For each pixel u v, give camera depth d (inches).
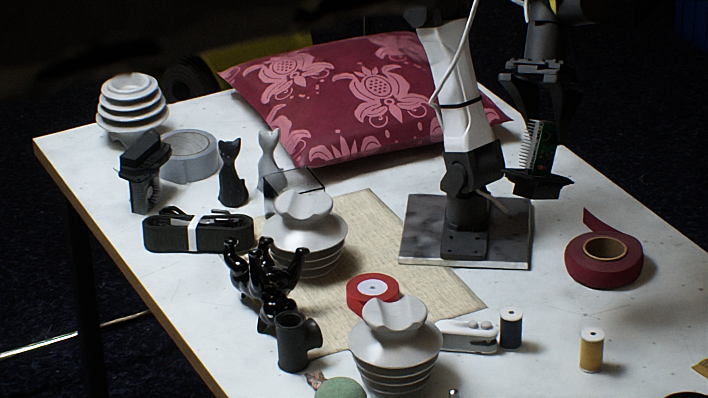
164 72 176.39
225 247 95.61
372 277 96.74
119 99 110.61
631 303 95.71
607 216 104.24
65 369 143.62
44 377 142.64
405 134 109.45
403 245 100.62
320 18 12.73
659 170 172.15
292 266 93.99
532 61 87.20
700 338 92.50
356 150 108.17
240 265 94.91
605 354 91.40
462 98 97.40
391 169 110.00
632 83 189.94
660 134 179.04
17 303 152.76
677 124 181.00
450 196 100.51
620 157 174.71
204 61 163.71
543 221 103.86
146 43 12.11
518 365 90.71
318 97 111.07
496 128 114.75
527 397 88.18
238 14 12.37
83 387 141.31
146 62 12.27
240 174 109.82
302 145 107.57
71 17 11.75
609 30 202.77
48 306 152.25
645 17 206.06
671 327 93.51
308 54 116.43
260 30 12.54
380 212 105.08
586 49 198.07
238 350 92.46
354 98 110.81
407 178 108.91
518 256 99.28
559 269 99.02
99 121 112.48
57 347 146.53
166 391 140.66
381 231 103.08
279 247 96.82
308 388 89.28
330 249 97.90
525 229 101.95
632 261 97.06
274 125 111.06
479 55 197.04
